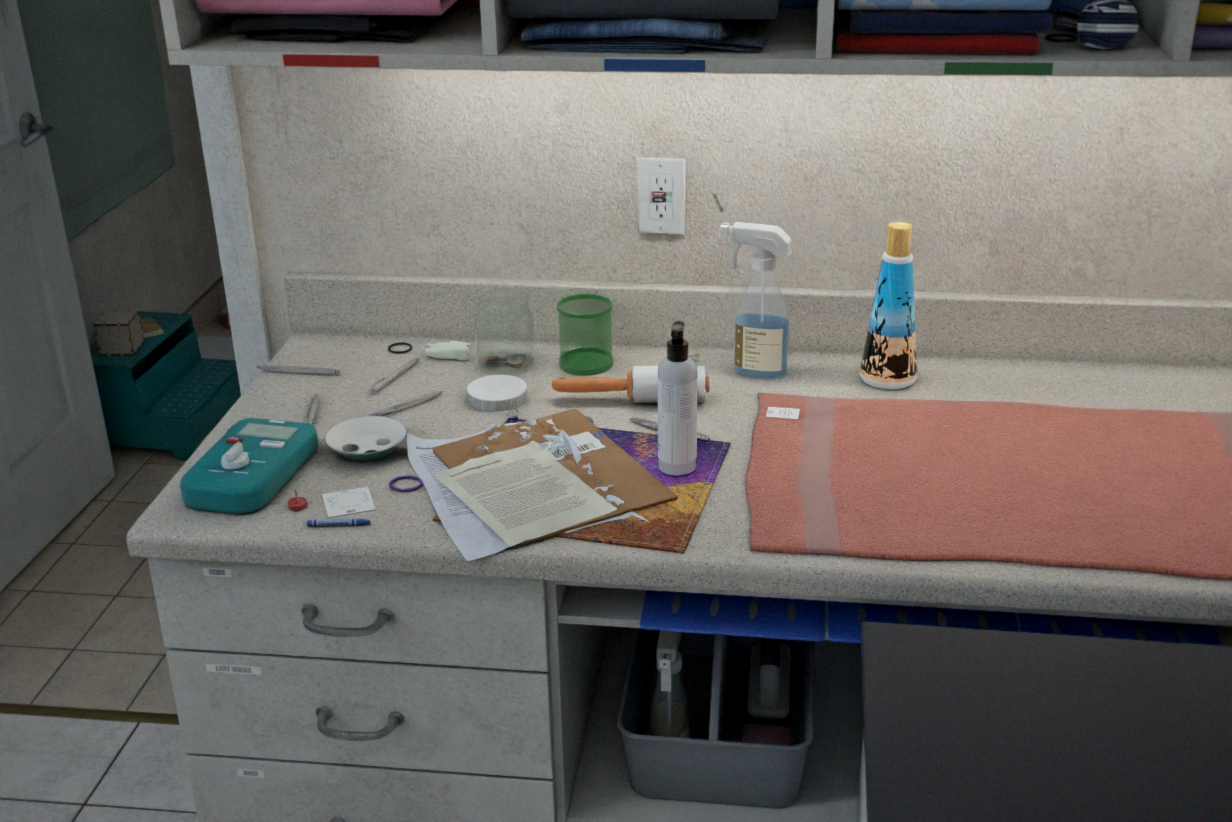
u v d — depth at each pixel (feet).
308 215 7.090
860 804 5.260
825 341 6.946
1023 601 5.190
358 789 6.146
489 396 6.516
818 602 5.715
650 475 5.885
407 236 7.071
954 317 6.803
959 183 6.587
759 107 6.549
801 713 6.610
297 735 6.052
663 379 5.724
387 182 6.955
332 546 5.499
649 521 5.581
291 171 6.996
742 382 6.728
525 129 6.742
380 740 6.005
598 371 6.829
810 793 6.283
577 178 6.818
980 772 4.384
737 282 6.951
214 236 15.283
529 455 6.057
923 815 4.220
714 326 6.987
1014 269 6.739
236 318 7.372
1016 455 6.009
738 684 6.967
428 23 6.019
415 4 5.661
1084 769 4.390
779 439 6.166
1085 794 4.292
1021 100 6.383
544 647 5.673
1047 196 6.562
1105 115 6.365
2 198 10.292
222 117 6.868
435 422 6.408
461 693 5.834
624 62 5.506
